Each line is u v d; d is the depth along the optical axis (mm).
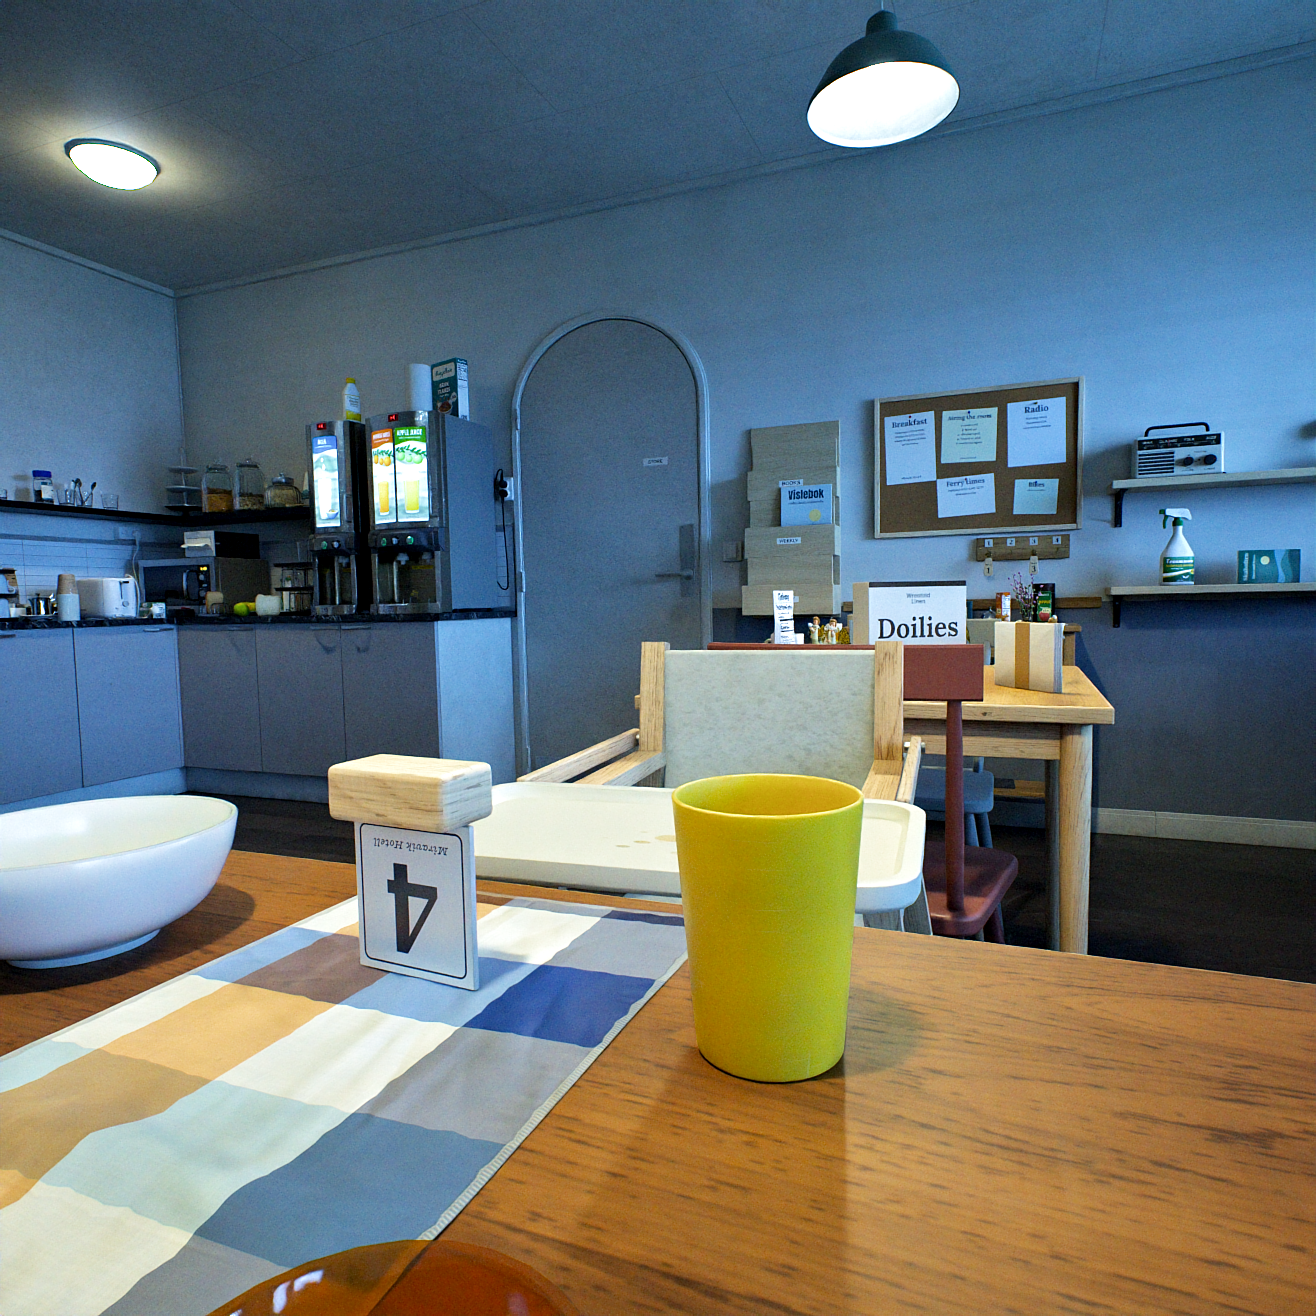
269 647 4006
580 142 3355
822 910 306
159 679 4145
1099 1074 314
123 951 445
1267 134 2937
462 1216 248
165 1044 347
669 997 381
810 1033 311
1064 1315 211
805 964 306
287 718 3995
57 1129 283
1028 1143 276
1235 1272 223
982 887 1352
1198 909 2473
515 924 468
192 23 2646
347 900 513
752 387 3665
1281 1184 256
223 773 4255
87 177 3567
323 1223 243
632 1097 305
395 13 2613
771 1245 235
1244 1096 300
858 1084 310
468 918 385
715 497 3761
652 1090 309
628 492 3902
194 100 3041
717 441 3740
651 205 3777
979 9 2651
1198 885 2673
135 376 4658
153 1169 262
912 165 3364
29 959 412
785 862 299
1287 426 2971
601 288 3894
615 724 4010
